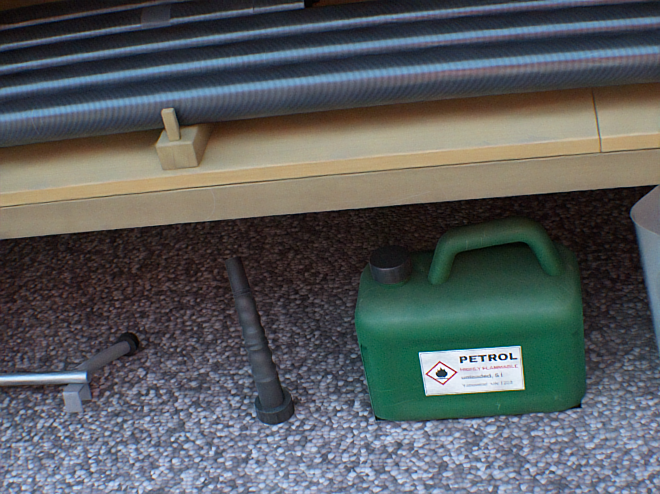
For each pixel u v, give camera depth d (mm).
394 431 1403
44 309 1753
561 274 1323
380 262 1348
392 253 1359
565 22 1127
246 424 1460
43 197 1195
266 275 1724
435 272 1341
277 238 1800
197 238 1841
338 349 1552
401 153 1115
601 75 1071
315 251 1753
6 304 1783
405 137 1138
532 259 1355
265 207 1170
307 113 1217
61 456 1466
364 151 1130
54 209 1202
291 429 1438
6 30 1381
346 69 1114
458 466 1334
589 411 1367
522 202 1763
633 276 1565
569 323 1295
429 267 1379
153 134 1242
